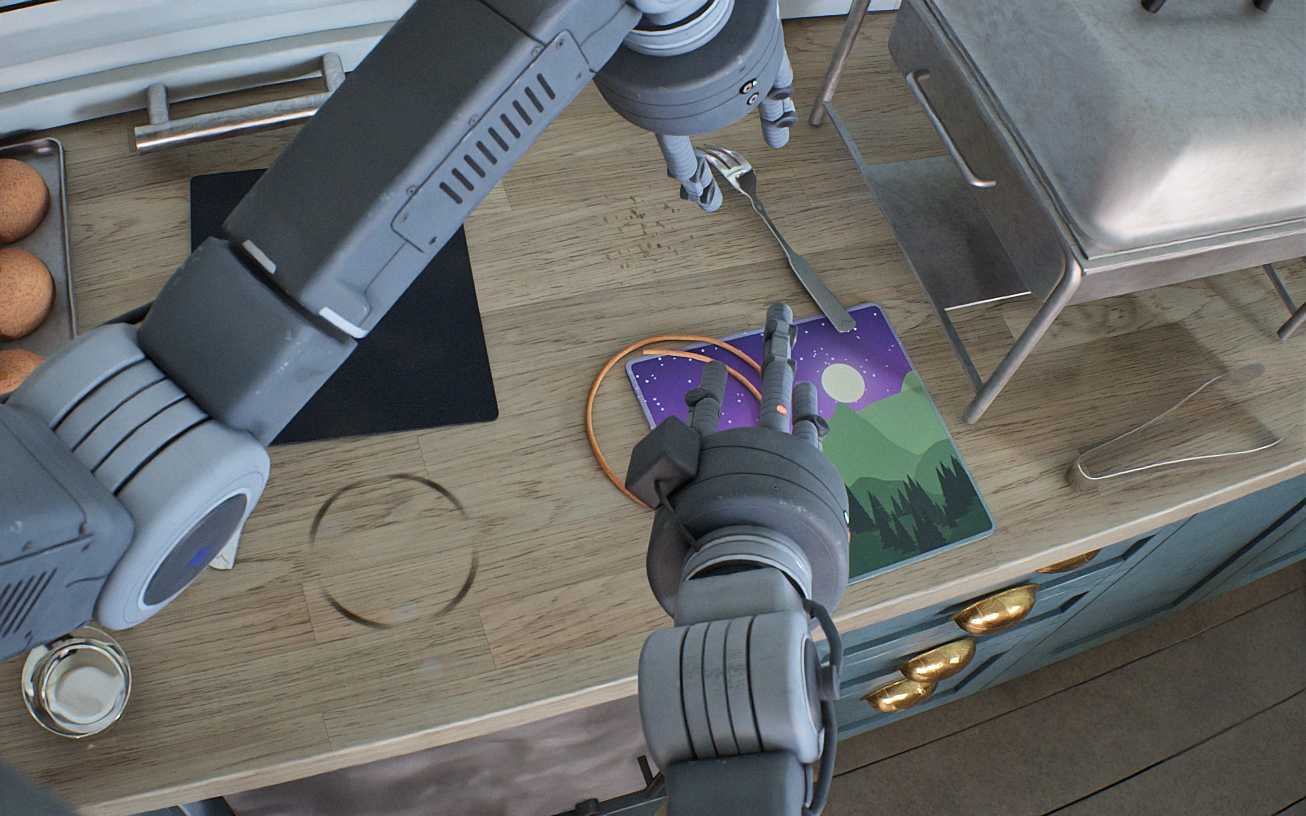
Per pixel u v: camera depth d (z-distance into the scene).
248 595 0.743
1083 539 0.864
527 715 0.755
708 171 0.710
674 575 0.617
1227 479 0.914
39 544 0.347
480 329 0.866
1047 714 1.774
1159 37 0.750
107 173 0.886
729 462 0.609
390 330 0.853
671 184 0.965
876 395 0.893
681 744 0.515
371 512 0.786
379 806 1.096
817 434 0.753
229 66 0.911
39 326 0.807
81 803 0.657
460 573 0.775
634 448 0.639
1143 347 0.966
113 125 0.910
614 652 0.766
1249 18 0.789
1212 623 1.900
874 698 1.315
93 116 0.899
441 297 0.874
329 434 0.806
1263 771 1.775
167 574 0.451
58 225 0.851
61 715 0.677
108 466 0.426
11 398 0.428
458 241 0.901
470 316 0.870
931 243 0.933
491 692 0.740
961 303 0.908
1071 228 0.733
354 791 1.017
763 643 0.516
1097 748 1.757
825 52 1.076
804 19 1.095
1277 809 1.744
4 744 0.664
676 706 0.514
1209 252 0.814
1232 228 0.762
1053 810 1.705
